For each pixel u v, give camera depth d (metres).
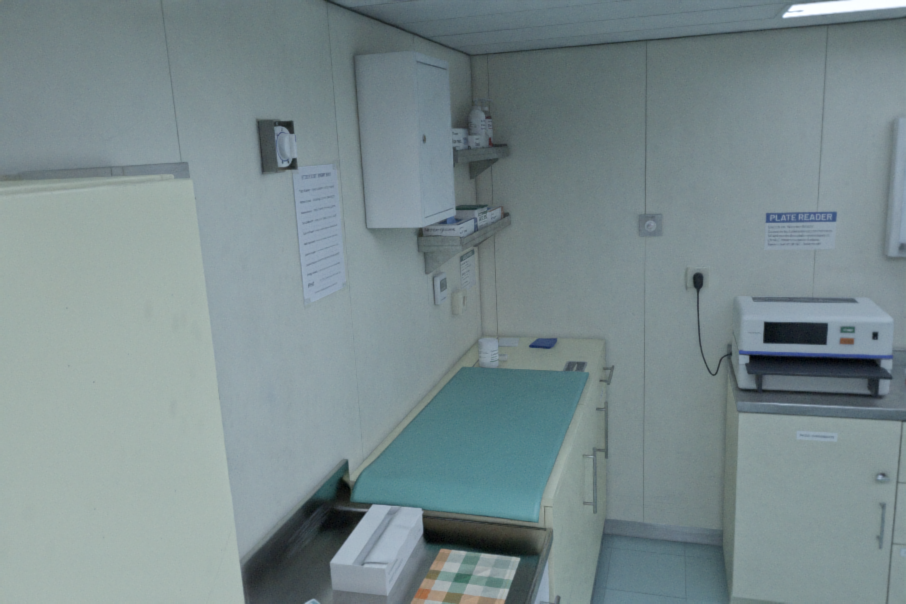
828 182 2.646
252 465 1.433
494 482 1.751
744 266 2.790
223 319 1.333
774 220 2.723
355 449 1.902
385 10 1.867
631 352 2.987
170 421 0.585
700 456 2.998
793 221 2.705
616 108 2.799
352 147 1.858
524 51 2.851
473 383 2.492
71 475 0.489
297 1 1.578
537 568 1.543
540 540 1.656
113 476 0.526
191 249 0.608
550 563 1.731
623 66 2.759
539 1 1.850
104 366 0.516
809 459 2.390
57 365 0.477
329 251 1.734
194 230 0.611
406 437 2.058
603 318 2.989
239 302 1.382
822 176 2.647
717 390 2.920
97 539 0.512
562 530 1.860
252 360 1.428
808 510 2.427
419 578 1.534
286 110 1.539
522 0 1.826
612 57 2.763
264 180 1.460
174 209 0.586
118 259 0.528
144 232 0.554
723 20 2.332
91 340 0.504
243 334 1.396
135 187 0.544
